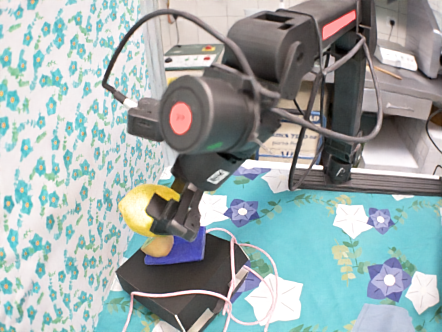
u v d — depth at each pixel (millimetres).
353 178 676
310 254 538
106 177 474
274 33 223
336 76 467
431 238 519
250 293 479
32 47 245
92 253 428
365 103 1220
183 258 419
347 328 398
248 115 228
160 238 405
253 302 464
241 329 422
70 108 353
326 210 626
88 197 419
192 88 207
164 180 728
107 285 472
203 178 300
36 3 221
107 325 416
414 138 1562
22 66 237
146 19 228
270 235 582
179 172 304
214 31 215
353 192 665
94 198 437
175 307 351
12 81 226
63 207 353
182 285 384
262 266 524
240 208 646
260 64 239
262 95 229
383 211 607
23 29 217
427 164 1414
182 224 285
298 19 236
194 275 397
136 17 496
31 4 212
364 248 533
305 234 578
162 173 749
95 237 440
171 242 421
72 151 370
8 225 236
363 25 358
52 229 325
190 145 213
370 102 1211
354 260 513
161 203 295
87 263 410
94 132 425
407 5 1286
